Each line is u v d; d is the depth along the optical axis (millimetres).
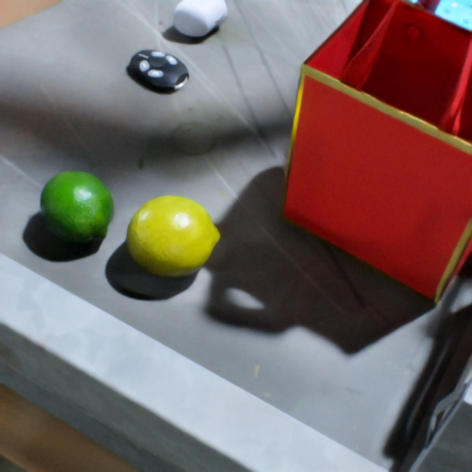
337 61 543
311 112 511
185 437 447
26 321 478
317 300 575
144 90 696
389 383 538
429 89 566
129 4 764
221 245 601
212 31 745
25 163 642
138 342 472
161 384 456
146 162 647
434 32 529
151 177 638
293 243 604
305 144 536
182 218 544
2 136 658
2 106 679
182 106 686
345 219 566
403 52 557
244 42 738
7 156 646
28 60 713
